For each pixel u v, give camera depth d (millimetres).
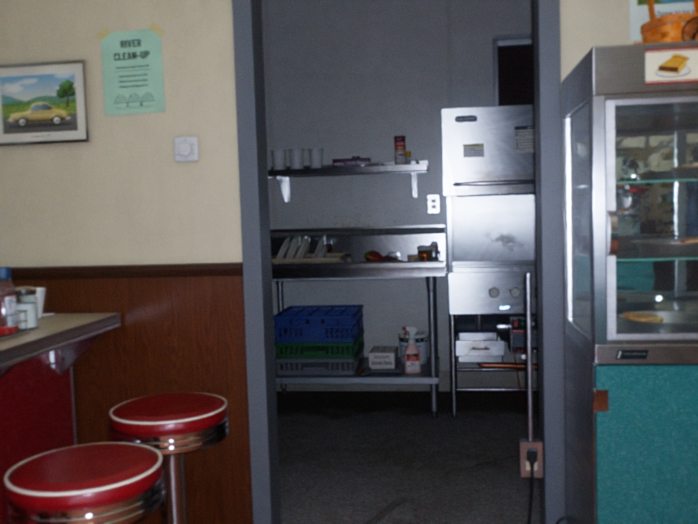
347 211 5037
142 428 2106
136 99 2519
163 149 2520
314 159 4836
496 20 4815
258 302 2499
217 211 2509
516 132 4171
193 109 2496
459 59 4865
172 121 2509
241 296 2519
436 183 4942
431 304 4322
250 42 2440
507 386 4961
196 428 2142
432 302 4322
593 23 2302
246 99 2455
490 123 4188
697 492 1863
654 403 1862
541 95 2326
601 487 1895
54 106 2548
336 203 5043
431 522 2924
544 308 2372
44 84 2547
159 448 2106
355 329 4533
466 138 4212
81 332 2293
